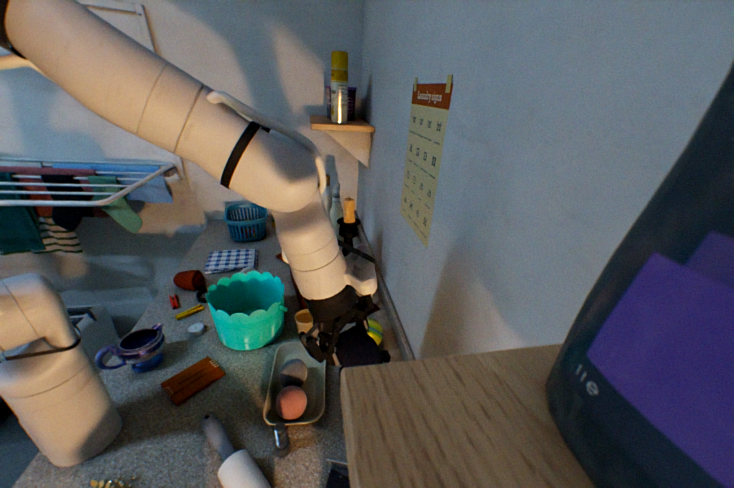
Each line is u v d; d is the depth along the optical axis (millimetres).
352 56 1264
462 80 460
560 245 290
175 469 524
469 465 104
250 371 708
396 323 829
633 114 222
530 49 320
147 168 1198
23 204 827
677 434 77
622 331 89
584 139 261
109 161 1277
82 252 1426
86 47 224
